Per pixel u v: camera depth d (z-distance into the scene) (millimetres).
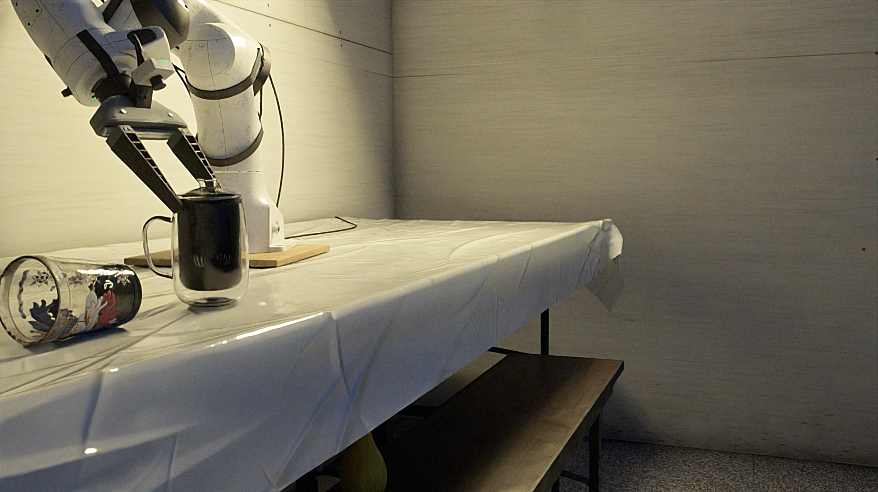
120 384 566
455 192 2887
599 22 2663
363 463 1141
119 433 554
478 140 2841
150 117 996
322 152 2471
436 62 2870
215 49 1332
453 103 2861
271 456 722
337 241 1825
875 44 2392
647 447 2680
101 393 548
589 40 2679
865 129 2420
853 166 2440
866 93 2411
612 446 2693
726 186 2570
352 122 2649
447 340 1163
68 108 1561
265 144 2185
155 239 1753
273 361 736
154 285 1148
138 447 566
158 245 1698
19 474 476
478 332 1284
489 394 1700
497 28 2783
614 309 2726
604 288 2429
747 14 2506
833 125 2449
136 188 1736
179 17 1104
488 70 2807
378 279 1183
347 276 1223
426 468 1284
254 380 707
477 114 2834
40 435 499
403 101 2926
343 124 2592
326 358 831
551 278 1736
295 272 1277
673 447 2678
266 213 1454
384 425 1816
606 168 2695
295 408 772
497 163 2824
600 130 2691
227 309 942
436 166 2904
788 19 2467
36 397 507
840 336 2492
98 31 997
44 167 1511
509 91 2787
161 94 1802
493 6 2781
